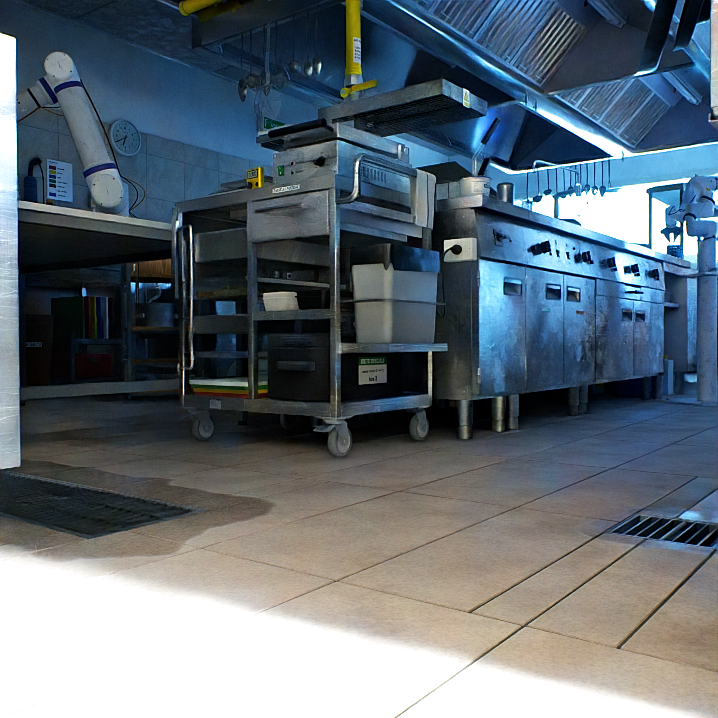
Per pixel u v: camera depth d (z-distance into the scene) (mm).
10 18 5505
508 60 4918
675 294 5163
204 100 6981
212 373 4220
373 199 2562
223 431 3112
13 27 5524
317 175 2420
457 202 2786
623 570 1202
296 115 7995
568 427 3194
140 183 6409
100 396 5201
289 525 1508
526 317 3063
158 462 2312
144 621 992
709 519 1541
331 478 2026
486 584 1136
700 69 5286
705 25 4634
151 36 5004
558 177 9557
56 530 1486
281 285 3181
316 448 2600
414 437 2757
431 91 2868
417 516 1580
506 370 2921
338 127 2406
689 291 5357
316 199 2355
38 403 4618
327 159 2394
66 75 3508
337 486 1913
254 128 7499
